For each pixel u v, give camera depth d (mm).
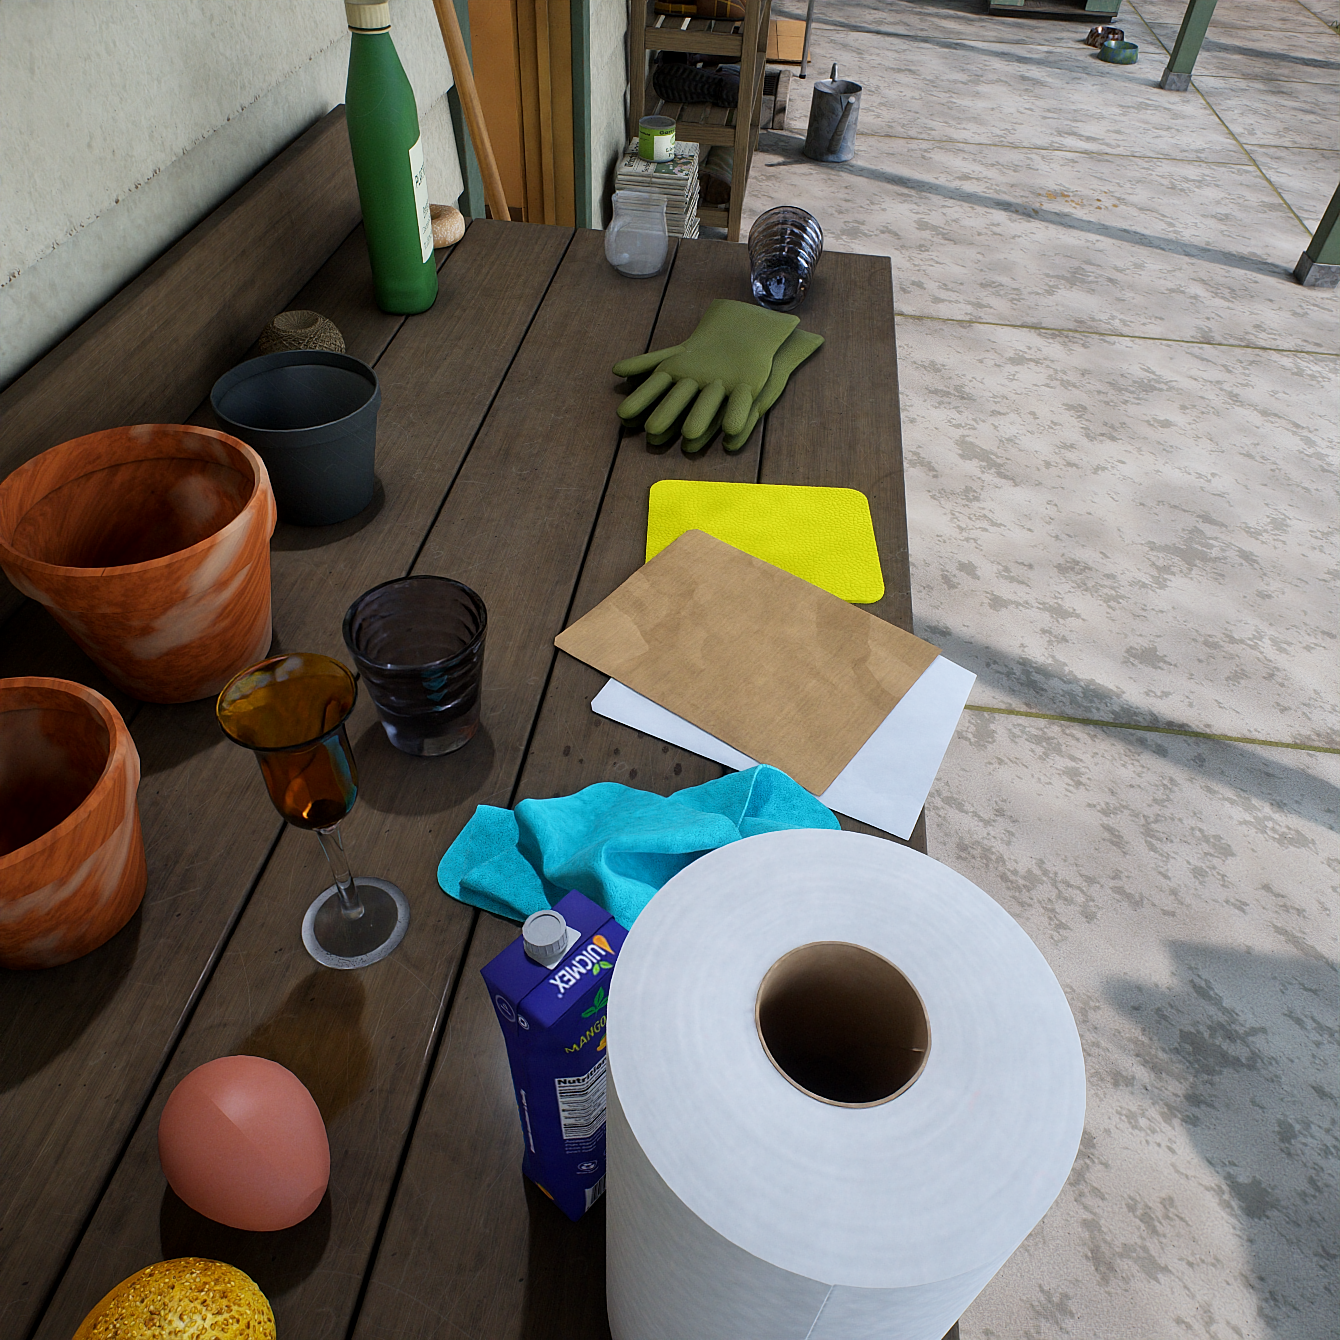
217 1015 507
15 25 700
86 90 768
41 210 729
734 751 640
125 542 672
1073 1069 266
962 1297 254
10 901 453
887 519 824
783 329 994
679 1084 259
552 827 566
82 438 634
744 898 298
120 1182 452
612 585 752
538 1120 392
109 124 794
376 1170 459
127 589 556
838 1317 245
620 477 851
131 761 494
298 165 1036
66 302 777
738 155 3149
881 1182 244
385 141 922
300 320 919
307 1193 419
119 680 633
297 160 1032
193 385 893
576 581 758
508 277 1110
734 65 3316
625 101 3119
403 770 621
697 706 665
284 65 1041
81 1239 441
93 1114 472
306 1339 414
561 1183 430
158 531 680
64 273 773
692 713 660
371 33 886
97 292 809
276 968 526
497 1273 433
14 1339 411
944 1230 237
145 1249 434
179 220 906
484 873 553
